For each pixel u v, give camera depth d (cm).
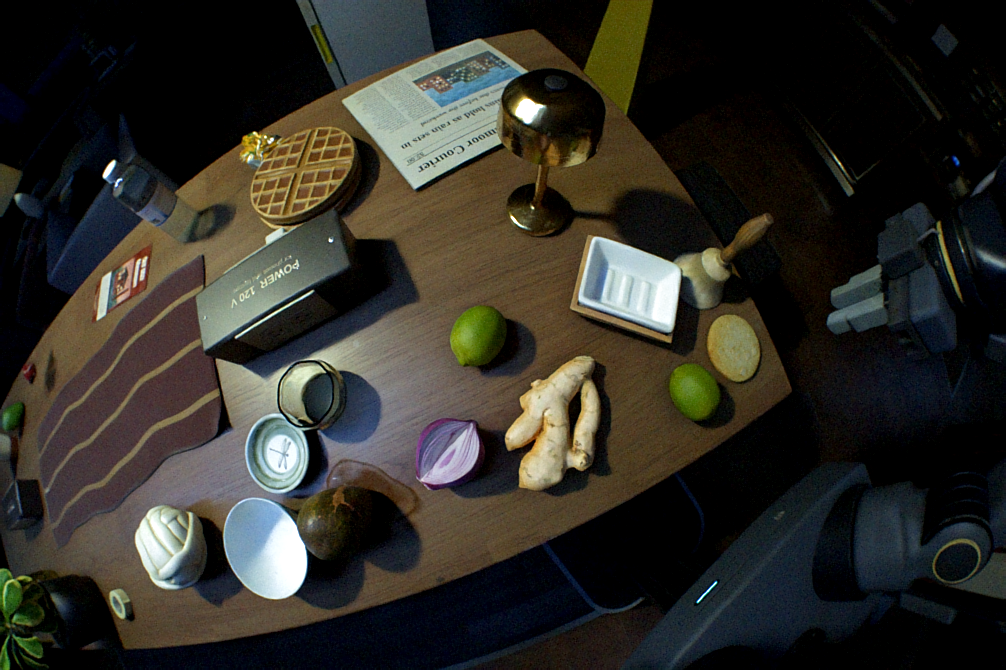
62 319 49.7
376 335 42.7
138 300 47.2
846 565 24.0
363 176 46.2
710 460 123.8
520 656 118.4
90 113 98.1
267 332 38.4
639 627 116.5
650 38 84.0
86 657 124.7
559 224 41.9
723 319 39.1
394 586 38.5
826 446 119.0
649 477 38.3
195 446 42.1
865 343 122.9
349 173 42.4
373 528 39.6
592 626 118.3
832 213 133.7
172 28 128.0
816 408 121.9
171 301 45.9
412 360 41.9
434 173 44.4
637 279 39.2
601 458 39.0
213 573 39.9
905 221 11.0
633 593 96.5
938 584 51.1
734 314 40.1
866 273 17.8
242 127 165.8
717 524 119.9
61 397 46.4
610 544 99.4
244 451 41.9
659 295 38.3
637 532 99.3
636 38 82.3
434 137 45.4
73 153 117.8
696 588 35.8
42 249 104.1
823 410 121.4
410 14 92.9
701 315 40.4
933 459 106.3
